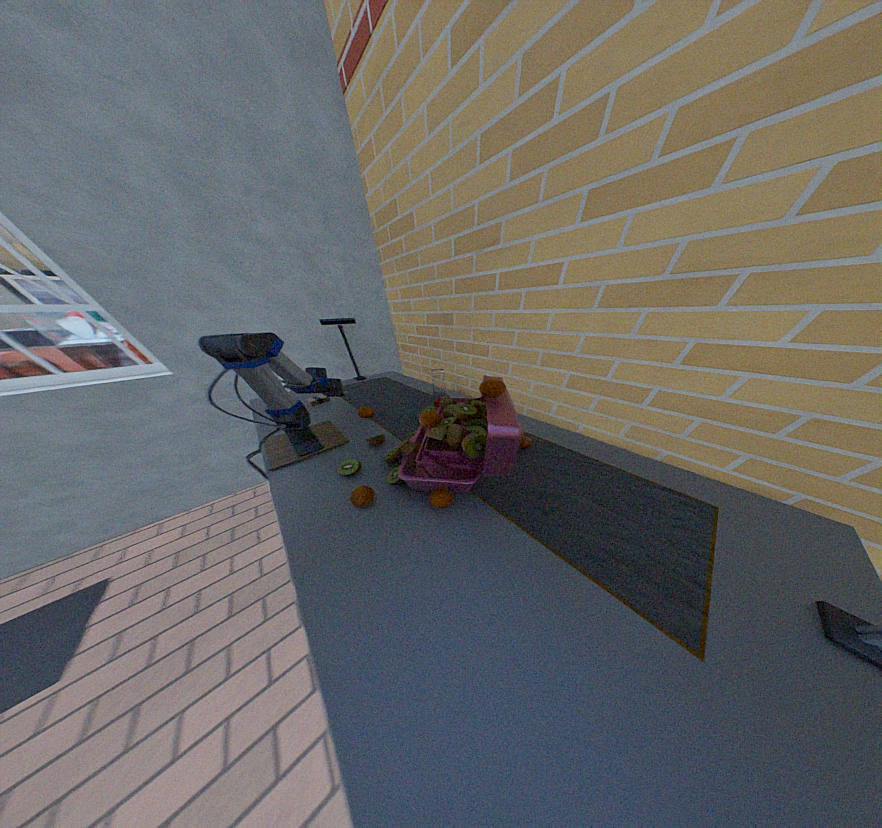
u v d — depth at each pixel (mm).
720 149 335
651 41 333
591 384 650
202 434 1056
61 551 966
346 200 936
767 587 307
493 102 500
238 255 833
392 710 221
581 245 511
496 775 189
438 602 302
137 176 639
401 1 533
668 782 184
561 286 582
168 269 754
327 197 896
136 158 624
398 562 351
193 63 605
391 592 314
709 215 370
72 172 583
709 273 398
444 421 479
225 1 588
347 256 1039
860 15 241
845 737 201
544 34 402
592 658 250
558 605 295
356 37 652
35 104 521
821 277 327
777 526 389
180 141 650
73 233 625
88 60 530
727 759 193
